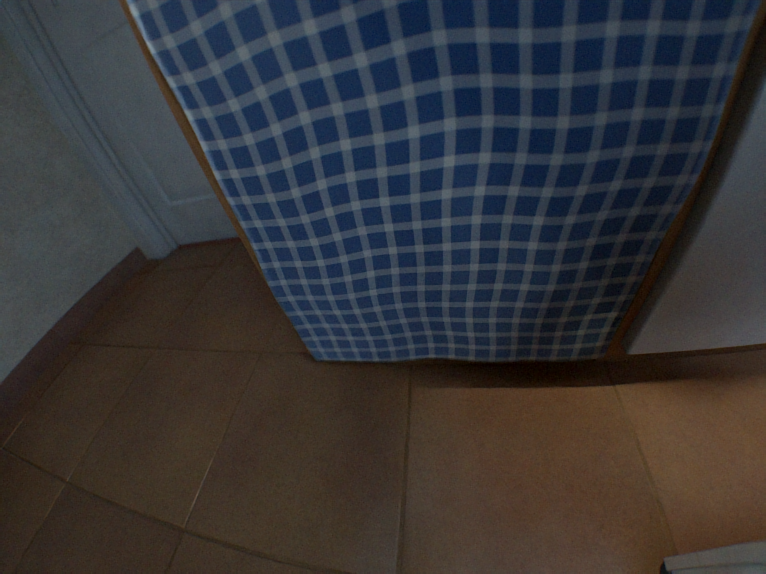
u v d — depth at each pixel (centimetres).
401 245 35.6
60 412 71.1
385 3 20.4
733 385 43.8
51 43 78.3
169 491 51.5
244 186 32.8
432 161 28.3
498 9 19.6
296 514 45.7
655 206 27.5
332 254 37.9
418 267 37.6
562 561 34.2
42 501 51.5
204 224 125.0
